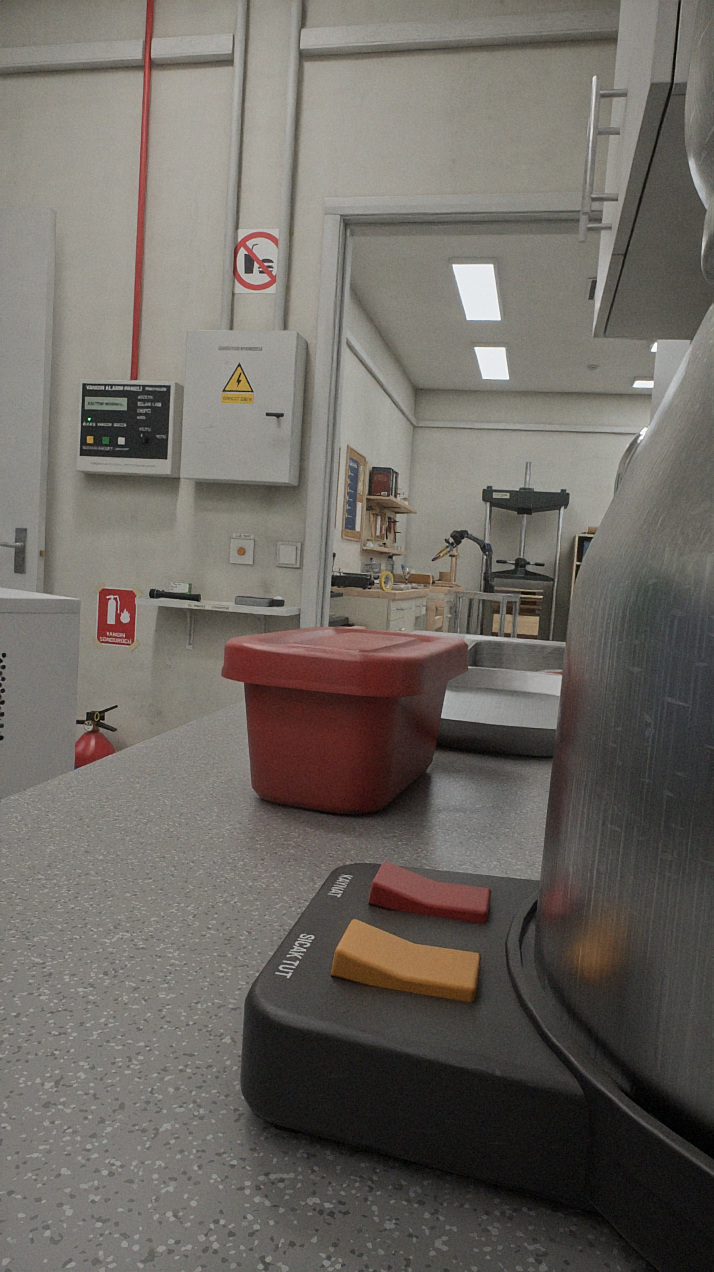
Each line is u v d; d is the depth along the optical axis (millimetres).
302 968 180
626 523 162
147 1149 159
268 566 2766
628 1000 144
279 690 376
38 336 2734
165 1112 170
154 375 2804
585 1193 145
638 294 1272
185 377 2656
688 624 136
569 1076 147
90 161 2801
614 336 1496
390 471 6991
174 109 2731
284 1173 155
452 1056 152
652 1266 139
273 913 270
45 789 391
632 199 963
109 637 2897
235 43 2633
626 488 173
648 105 773
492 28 2477
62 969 225
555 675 820
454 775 471
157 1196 148
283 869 309
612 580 159
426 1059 152
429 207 2575
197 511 2804
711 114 167
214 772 442
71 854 310
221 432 2643
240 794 404
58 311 2860
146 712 2889
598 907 154
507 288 5794
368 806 377
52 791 388
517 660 1452
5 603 1456
